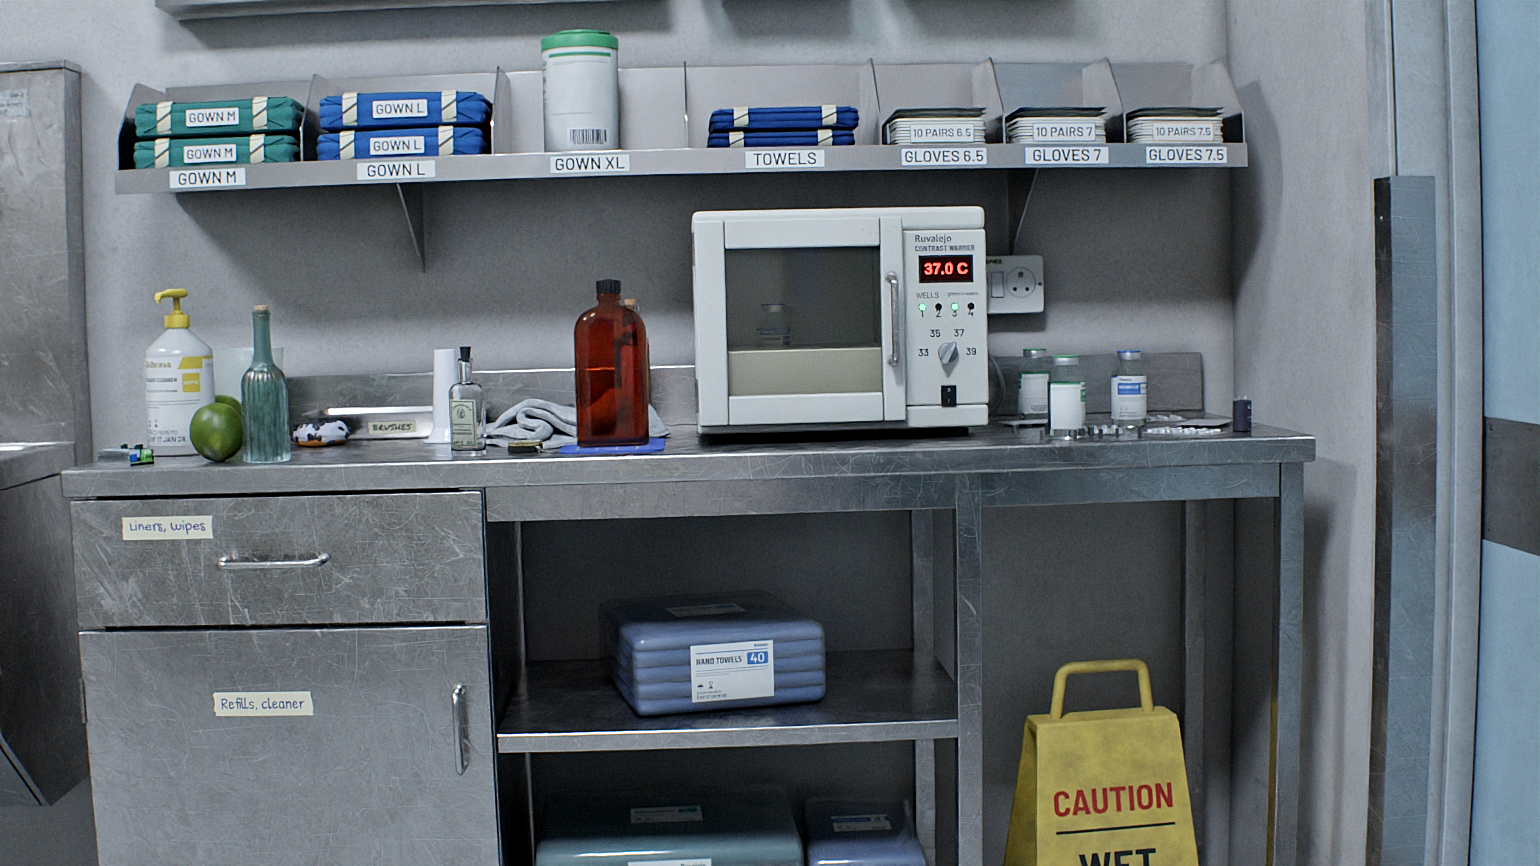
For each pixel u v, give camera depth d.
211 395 2.262
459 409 2.114
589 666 2.528
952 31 2.593
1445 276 1.988
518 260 2.585
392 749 2.100
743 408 2.178
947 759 2.673
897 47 2.591
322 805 2.100
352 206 2.566
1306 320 2.318
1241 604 2.637
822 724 2.150
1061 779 2.345
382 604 2.086
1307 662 2.342
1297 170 2.329
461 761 2.067
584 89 2.392
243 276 2.565
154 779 2.087
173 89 2.527
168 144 2.311
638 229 2.591
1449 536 2.011
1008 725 2.674
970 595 2.143
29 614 2.265
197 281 2.562
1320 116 2.230
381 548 2.081
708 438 2.317
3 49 2.520
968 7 2.592
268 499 2.070
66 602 2.413
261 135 2.319
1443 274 1.987
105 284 2.554
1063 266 2.627
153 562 2.068
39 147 2.456
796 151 2.333
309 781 2.097
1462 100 1.958
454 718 2.062
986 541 2.651
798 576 2.640
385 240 2.572
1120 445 2.119
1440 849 2.031
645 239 2.592
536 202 2.580
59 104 2.453
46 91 2.451
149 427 2.237
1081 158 2.353
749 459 2.096
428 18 2.552
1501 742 1.948
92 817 2.612
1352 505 2.166
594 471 2.088
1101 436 2.162
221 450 2.105
